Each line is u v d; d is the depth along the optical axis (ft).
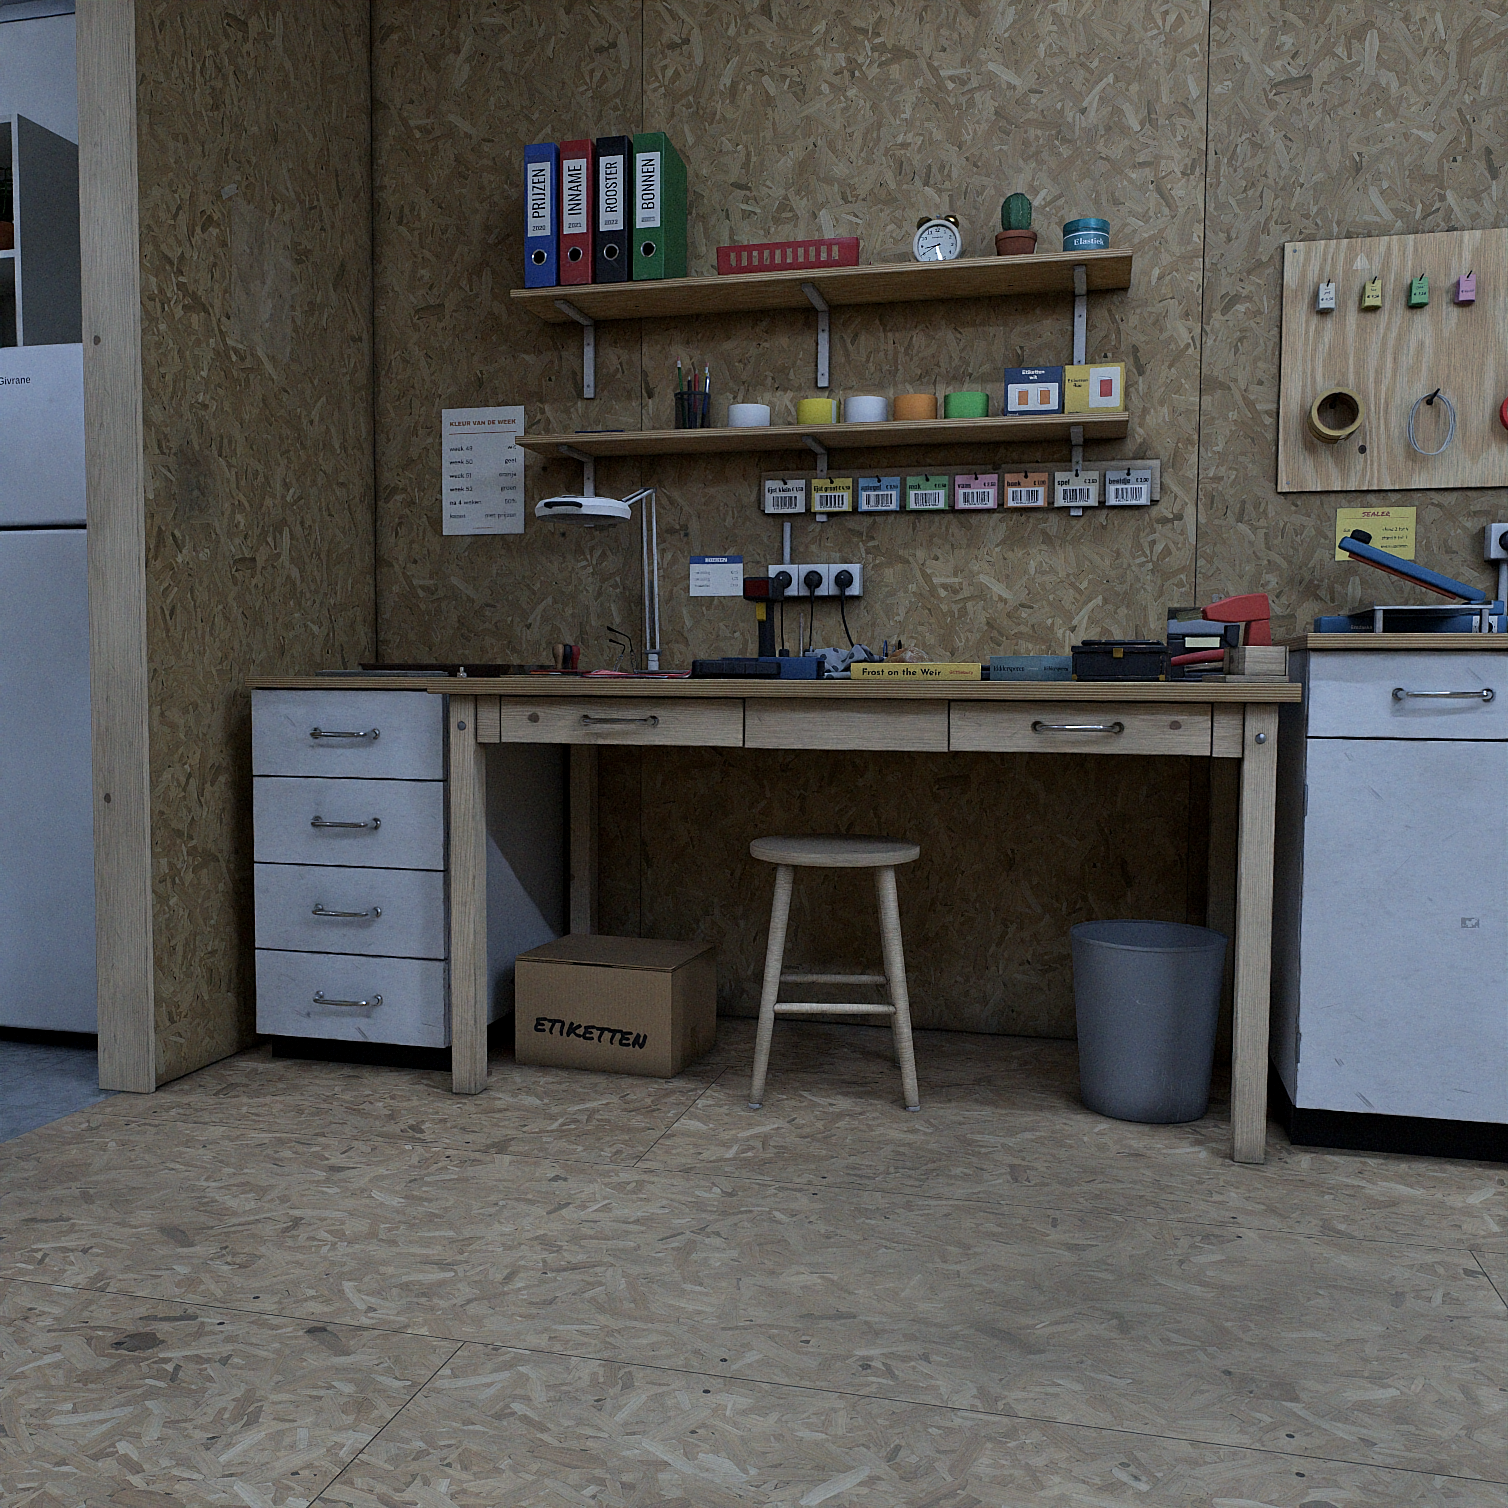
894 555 9.762
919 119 9.551
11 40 11.330
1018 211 8.981
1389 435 8.887
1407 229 8.829
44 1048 9.272
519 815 9.631
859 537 9.817
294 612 9.699
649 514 10.196
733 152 9.888
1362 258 8.868
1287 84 8.957
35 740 9.113
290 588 9.645
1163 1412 4.747
